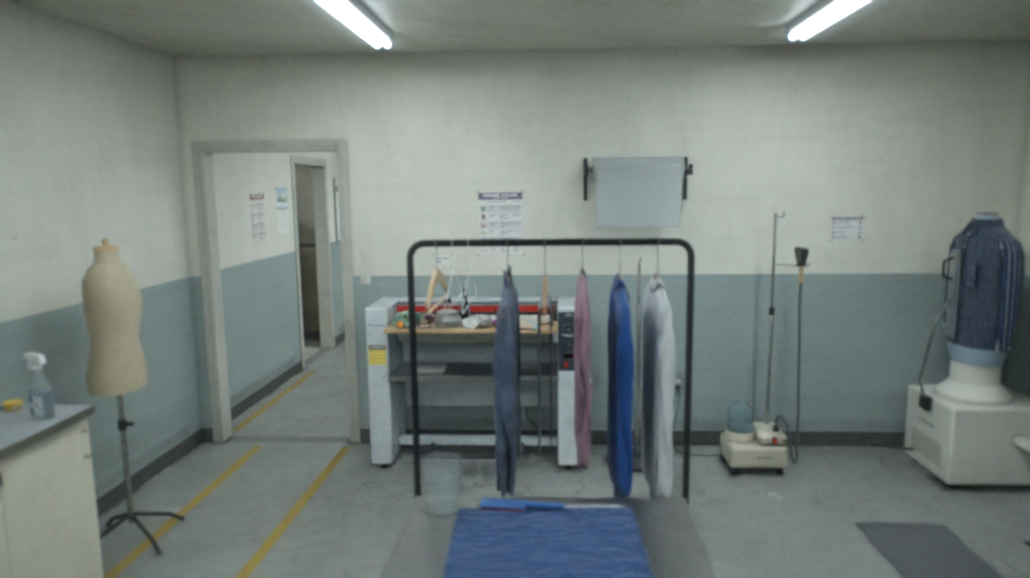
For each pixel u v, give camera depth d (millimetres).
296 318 7051
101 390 3419
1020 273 3941
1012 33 4320
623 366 2196
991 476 4176
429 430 5076
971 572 3314
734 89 4653
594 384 4925
